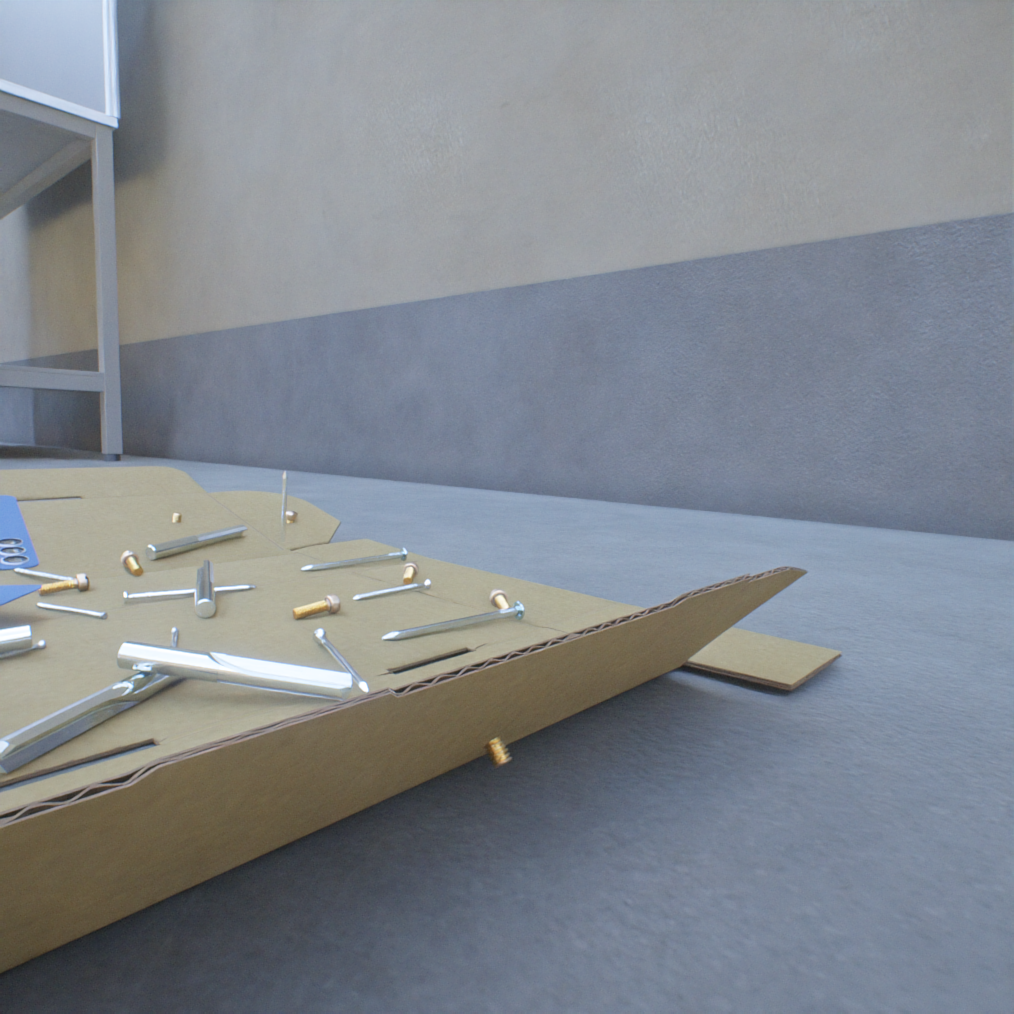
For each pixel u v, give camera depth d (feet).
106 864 0.347
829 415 2.785
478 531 2.306
